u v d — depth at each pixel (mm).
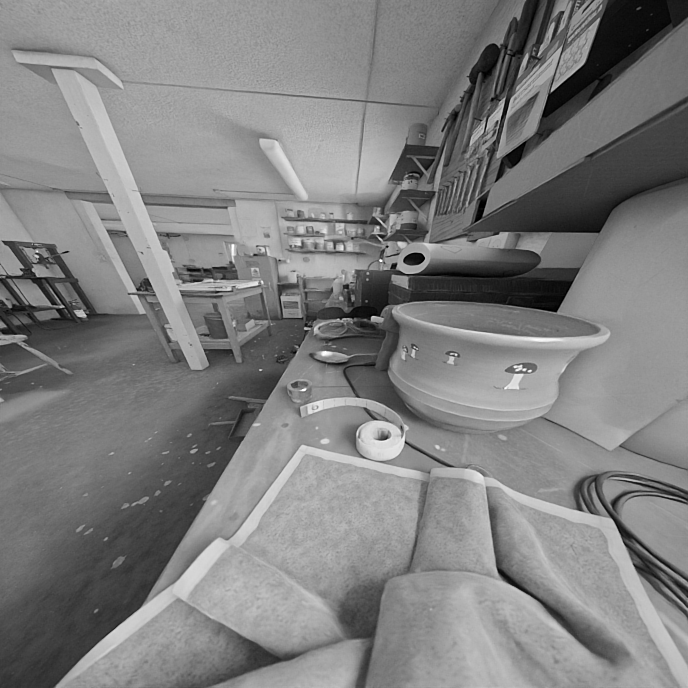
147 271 1406
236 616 89
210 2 765
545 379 171
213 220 4400
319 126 1381
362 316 516
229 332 1812
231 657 90
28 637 515
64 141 1614
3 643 506
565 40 368
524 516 144
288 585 100
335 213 3093
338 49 916
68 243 3100
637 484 173
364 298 562
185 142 1582
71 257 3194
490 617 84
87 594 584
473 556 111
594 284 206
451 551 116
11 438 1080
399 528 135
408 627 80
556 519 142
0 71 1024
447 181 1001
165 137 1527
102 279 3376
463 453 198
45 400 1378
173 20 819
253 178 2202
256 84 1090
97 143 1084
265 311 2585
